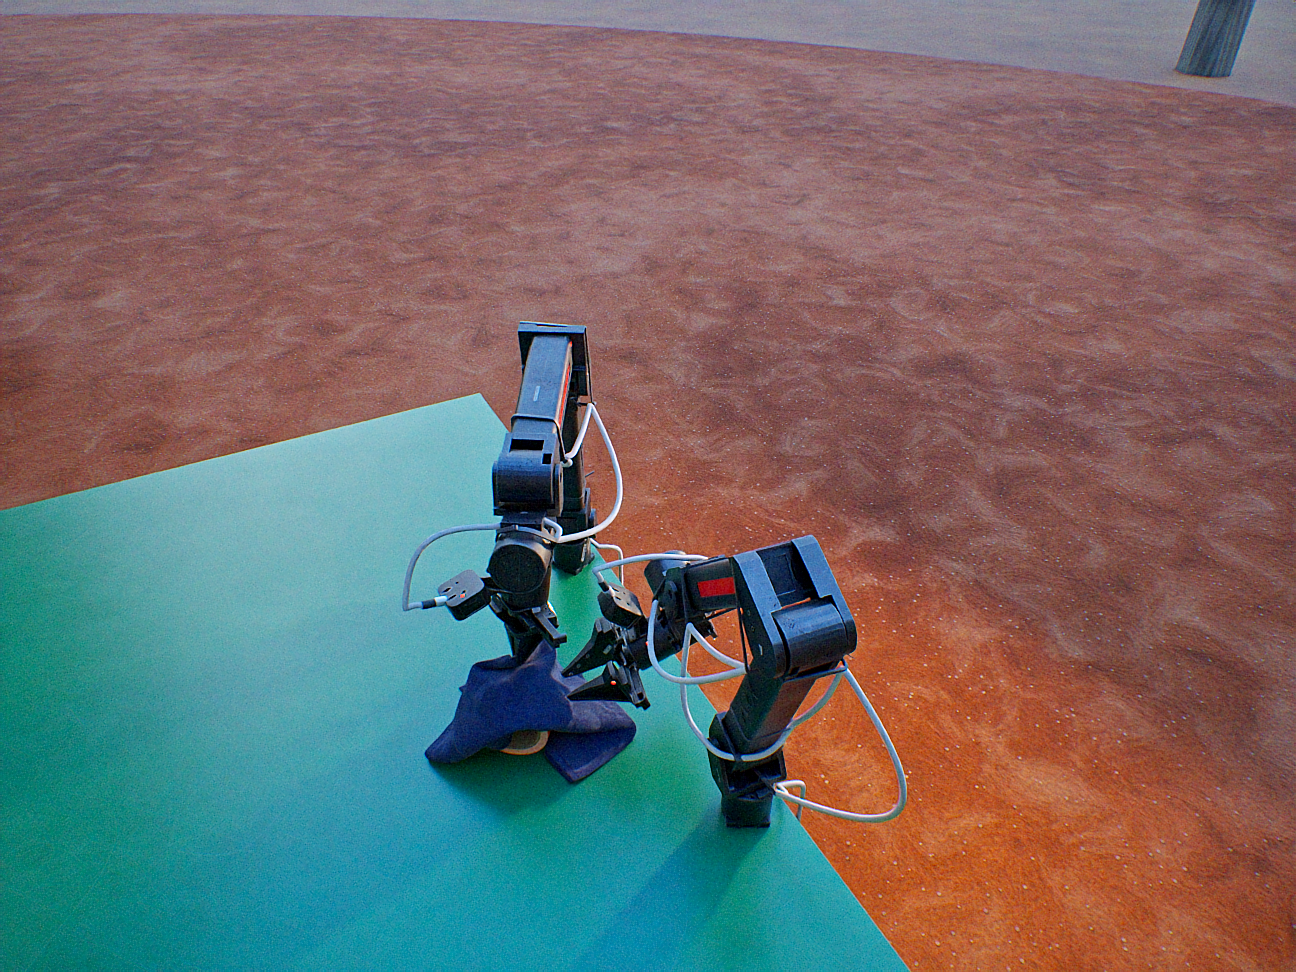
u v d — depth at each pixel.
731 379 3.526
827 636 0.797
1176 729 2.149
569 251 4.606
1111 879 1.839
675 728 1.175
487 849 1.034
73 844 1.037
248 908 0.976
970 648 2.361
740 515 2.820
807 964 0.930
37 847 1.033
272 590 1.386
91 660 1.267
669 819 1.066
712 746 1.002
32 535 1.492
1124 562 2.644
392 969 0.924
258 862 1.019
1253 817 1.957
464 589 0.993
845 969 0.926
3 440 3.152
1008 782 2.027
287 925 0.961
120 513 1.542
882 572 2.604
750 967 0.927
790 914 0.973
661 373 3.564
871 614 2.463
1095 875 1.846
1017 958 1.709
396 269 4.406
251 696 1.216
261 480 1.622
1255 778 2.038
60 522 1.521
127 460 3.054
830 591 0.818
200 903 0.980
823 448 3.131
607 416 3.298
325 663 1.265
